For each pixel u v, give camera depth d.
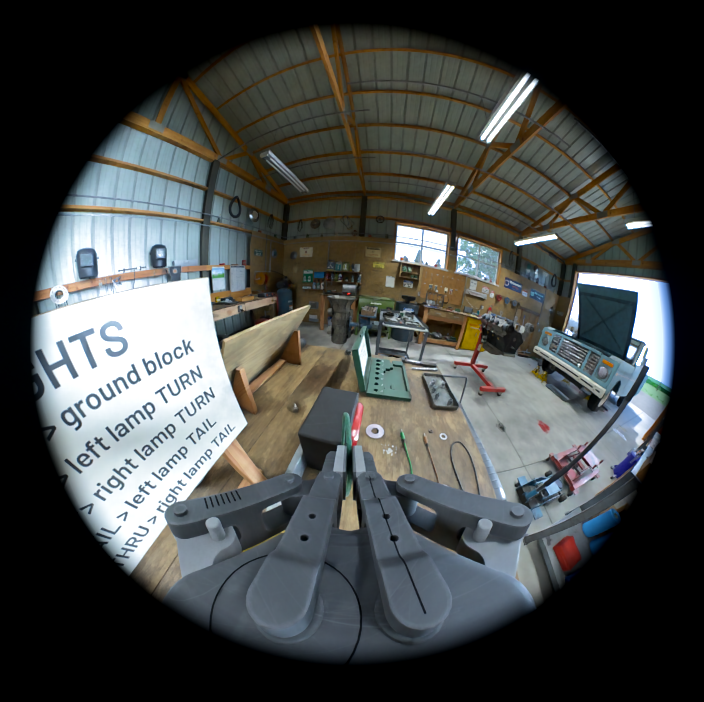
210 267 1.836
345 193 3.011
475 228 2.727
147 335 0.056
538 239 1.390
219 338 2.180
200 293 0.100
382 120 0.982
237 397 0.401
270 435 0.357
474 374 2.334
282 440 0.351
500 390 1.660
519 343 1.408
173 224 0.973
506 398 1.656
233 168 1.318
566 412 1.039
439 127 0.856
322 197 3.175
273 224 3.174
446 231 2.886
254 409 0.409
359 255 3.567
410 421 0.451
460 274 3.198
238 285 2.598
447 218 2.834
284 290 3.677
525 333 1.343
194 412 0.099
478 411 1.495
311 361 0.764
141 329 0.050
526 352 3.347
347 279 3.672
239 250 2.462
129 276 0.605
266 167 1.963
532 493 0.358
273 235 3.335
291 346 0.692
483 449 0.617
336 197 3.047
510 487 0.574
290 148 1.572
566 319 2.191
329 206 3.255
